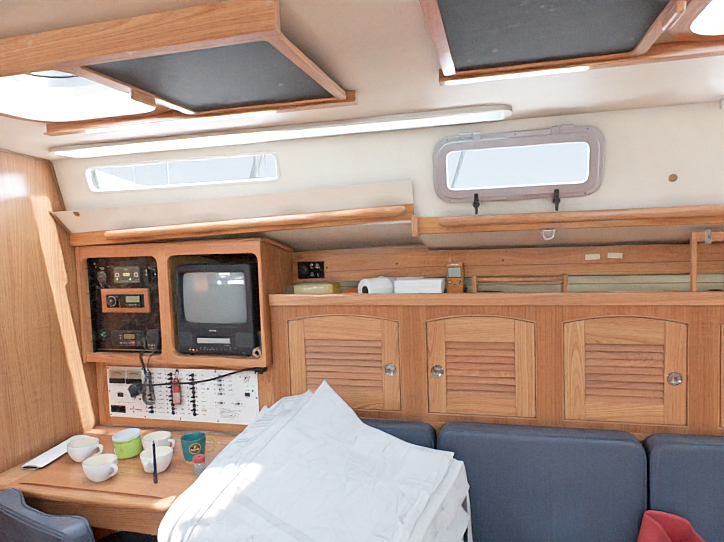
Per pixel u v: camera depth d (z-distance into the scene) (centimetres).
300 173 181.4
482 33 92.1
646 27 92.1
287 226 187.2
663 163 153.8
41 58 94.6
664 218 157.2
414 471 147.3
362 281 206.0
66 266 210.7
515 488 172.8
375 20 93.7
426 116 149.4
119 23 90.0
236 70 105.9
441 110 148.3
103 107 144.7
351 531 132.5
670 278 202.7
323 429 162.2
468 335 183.4
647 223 158.5
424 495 139.8
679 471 160.4
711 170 151.5
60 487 169.8
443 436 178.8
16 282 188.7
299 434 161.1
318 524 134.6
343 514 136.8
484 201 169.7
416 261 211.4
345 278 219.5
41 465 183.7
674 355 167.2
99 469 169.8
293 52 95.3
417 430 181.2
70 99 147.3
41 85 145.8
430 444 180.1
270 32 83.8
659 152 153.1
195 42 86.9
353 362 195.5
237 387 208.0
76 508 166.2
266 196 184.8
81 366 217.3
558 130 154.8
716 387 164.8
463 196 168.0
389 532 131.5
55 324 205.0
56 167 204.2
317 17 92.1
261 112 136.2
